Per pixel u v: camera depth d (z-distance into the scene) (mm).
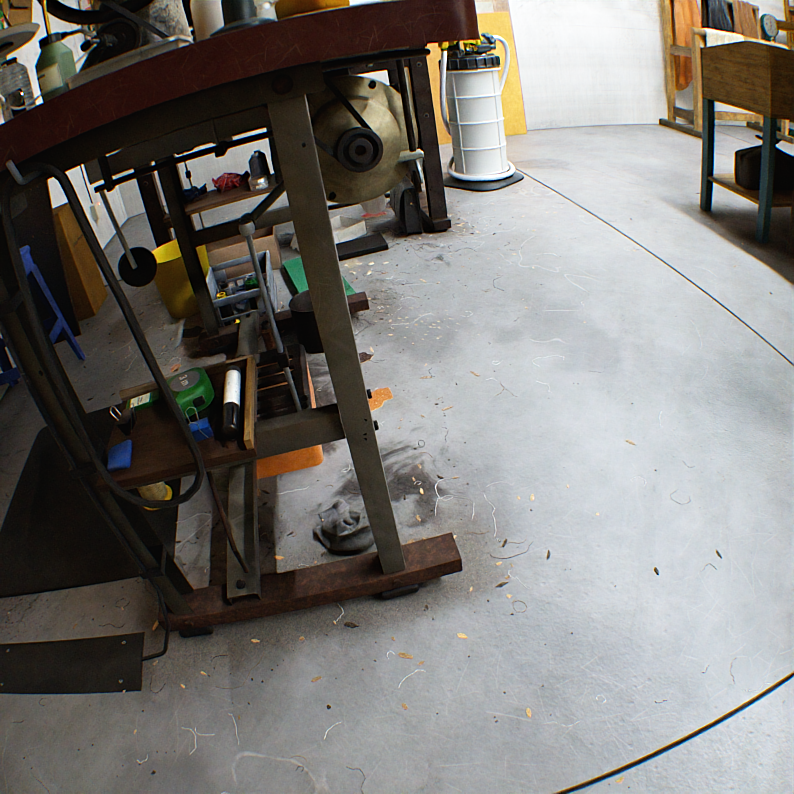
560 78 3245
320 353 1415
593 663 673
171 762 611
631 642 685
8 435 1351
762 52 1247
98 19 469
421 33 361
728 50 1405
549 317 1401
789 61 1235
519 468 998
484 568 838
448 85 2154
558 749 582
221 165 3189
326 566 821
